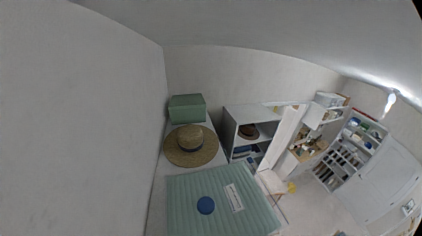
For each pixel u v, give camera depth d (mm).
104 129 197
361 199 773
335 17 105
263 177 2354
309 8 124
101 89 191
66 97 104
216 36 537
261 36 447
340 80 1332
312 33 241
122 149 258
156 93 639
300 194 1782
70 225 61
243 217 274
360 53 179
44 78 63
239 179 403
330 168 1637
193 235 235
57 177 73
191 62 921
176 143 654
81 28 107
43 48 50
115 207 174
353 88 1216
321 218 1175
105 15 156
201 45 854
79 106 132
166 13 231
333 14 100
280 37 398
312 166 2252
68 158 100
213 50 892
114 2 124
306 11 139
